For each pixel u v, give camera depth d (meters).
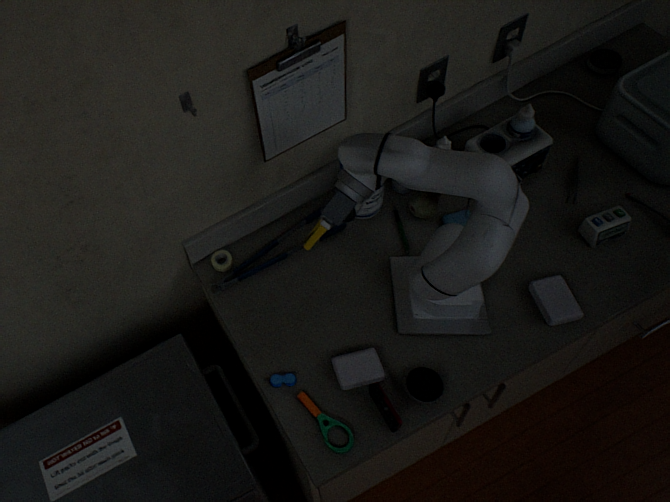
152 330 1.963
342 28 1.333
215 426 1.556
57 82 1.142
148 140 1.350
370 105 1.601
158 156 1.400
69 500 1.539
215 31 1.213
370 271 1.617
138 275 1.708
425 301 1.469
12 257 1.434
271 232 1.743
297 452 1.423
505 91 1.792
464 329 1.475
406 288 1.559
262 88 1.359
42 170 1.281
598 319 1.432
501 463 2.091
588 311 1.446
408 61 1.538
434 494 2.086
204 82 1.298
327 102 1.489
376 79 1.535
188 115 1.347
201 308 1.996
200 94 1.317
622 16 1.771
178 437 1.561
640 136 1.509
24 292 1.547
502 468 2.083
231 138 1.462
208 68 1.275
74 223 1.441
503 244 1.096
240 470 1.489
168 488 1.502
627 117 1.540
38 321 1.662
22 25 1.032
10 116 1.152
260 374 1.537
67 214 1.409
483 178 1.085
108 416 1.630
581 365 2.040
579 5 1.679
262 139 1.486
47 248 1.464
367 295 1.584
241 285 1.677
